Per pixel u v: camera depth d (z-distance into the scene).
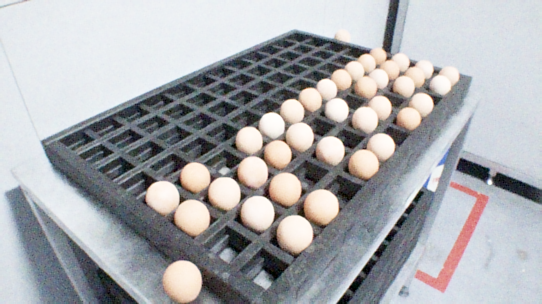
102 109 0.822
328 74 0.867
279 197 0.522
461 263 1.515
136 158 0.637
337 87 0.814
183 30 0.913
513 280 1.441
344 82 0.805
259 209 0.482
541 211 1.749
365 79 0.777
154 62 0.883
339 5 1.446
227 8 0.998
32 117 0.705
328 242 0.461
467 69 1.679
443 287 1.425
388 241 0.995
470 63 1.657
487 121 1.731
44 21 0.654
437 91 0.797
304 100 0.731
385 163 0.587
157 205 0.504
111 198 0.527
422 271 1.487
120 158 0.616
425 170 0.637
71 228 0.529
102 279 0.854
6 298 0.799
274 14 1.161
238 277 0.420
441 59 1.734
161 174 0.614
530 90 1.545
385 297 1.064
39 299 0.872
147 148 0.657
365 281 0.831
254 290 0.407
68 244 0.764
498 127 1.710
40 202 0.578
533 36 1.441
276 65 0.948
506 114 1.659
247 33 1.098
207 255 0.445
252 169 0.548
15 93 0.663
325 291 0.451
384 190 0.561
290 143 0.633
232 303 0.430
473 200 1.816
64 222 0.539
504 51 1.541
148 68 0.877
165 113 0.738
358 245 0.508
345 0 1.468
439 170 1.461
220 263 0.436
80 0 0.691
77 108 0.774
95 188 0.554
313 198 0.494
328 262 0.477
